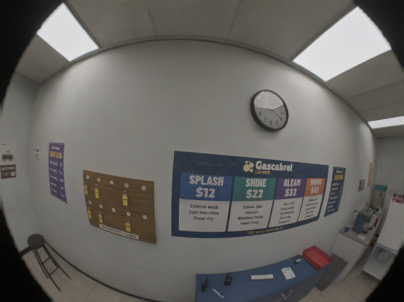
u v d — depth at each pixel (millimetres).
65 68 579
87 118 678
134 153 734
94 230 683
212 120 787
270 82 836
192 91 771
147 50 723
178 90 761
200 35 707
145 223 724
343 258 681
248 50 816
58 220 602
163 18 496
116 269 696
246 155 814
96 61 659
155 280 743
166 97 753
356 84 576
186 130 770
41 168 567
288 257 891
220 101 792
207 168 785
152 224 729
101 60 667
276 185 842
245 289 596
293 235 883
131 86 721
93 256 663
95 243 678
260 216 831
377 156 1316
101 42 537
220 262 806
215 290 597
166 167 759
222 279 728
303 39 496
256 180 822
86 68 645
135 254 728
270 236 850
